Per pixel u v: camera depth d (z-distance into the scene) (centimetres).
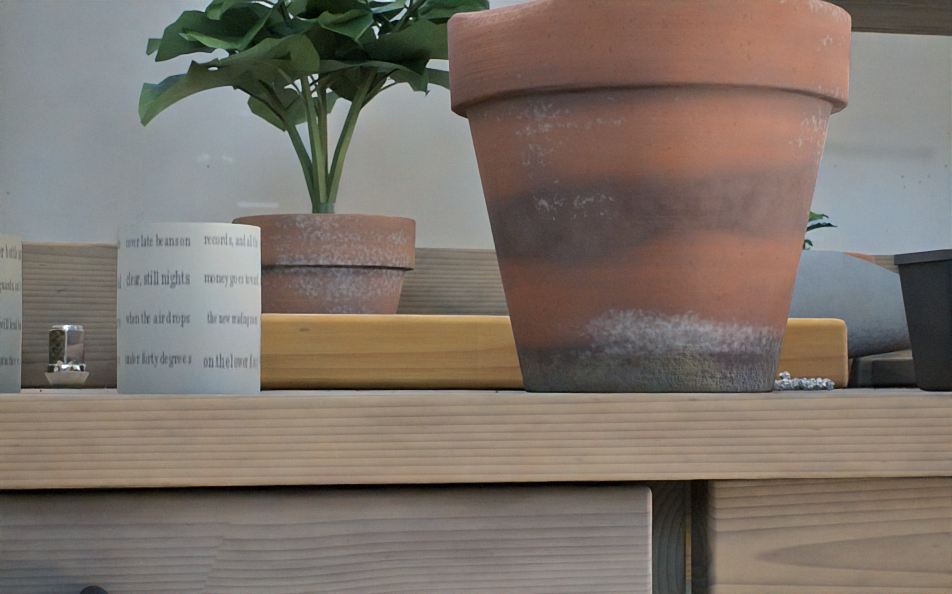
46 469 65.1
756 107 74.7
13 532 67.6
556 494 72.3
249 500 69.6
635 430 70.0
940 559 76.5
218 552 69.2
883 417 72.3
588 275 75.5
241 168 140.7
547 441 69.2
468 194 144.7
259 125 141.1
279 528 69.8
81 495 68.3
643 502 73.1
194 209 139.8
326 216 113.0
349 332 88.3
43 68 137.5
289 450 67.0
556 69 74.1
